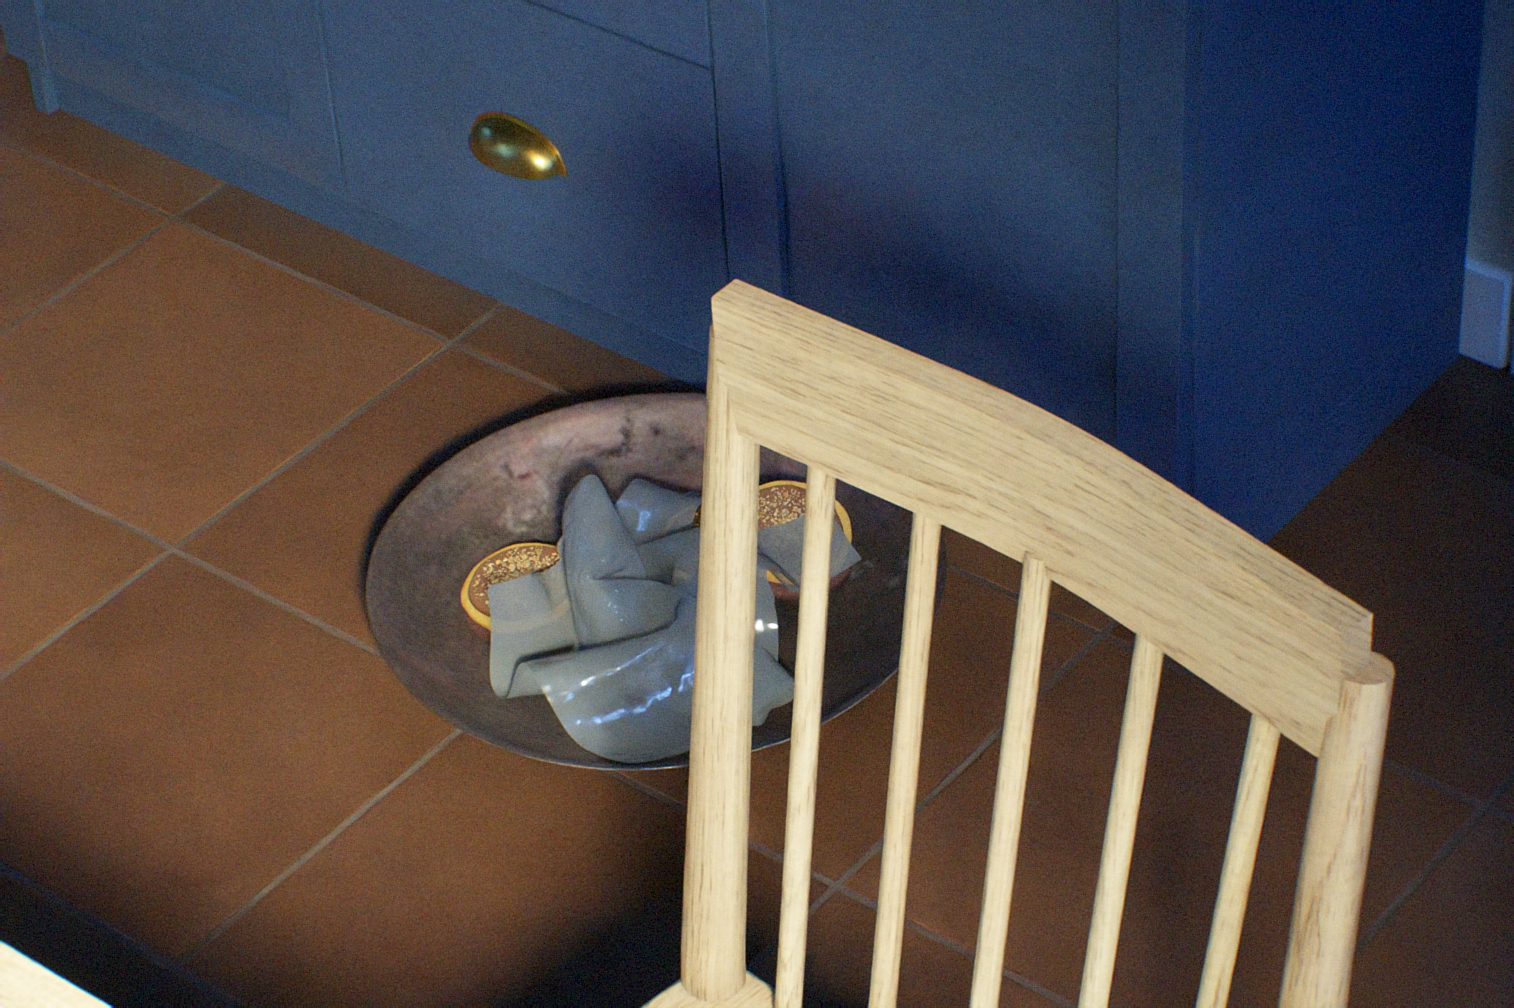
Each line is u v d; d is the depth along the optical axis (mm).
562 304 3271
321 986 2704
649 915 2742
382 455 3167
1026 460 1724
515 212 3189
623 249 3125
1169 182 2698
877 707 2899
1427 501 3053
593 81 3035
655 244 3096
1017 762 1811
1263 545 1646
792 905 1968
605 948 2719
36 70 3564
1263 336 2882
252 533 3097
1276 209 2820
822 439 1810
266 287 3358
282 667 2969
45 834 2838
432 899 2765
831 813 2813
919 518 1796
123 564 3075
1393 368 3095
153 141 3527
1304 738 1656
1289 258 2868
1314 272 2912
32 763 2899
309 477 3149
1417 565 2994
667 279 3110
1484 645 2918
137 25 3401
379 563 2938
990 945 1870
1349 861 1667
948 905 2734
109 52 3437
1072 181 2770
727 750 1952
